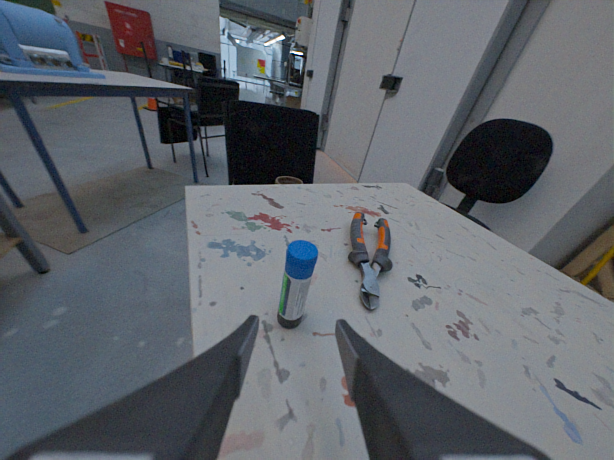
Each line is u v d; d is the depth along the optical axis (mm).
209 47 5852
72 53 1093
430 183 1646
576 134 1016
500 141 1115
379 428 53
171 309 961
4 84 790
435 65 1528
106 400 679
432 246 395
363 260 298
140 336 848
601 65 936
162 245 1266
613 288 1268
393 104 1929
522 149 1064
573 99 1019
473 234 467
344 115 3005
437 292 298
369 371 64
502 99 1284
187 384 52
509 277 359
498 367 222
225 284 245
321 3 3206
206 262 267
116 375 735
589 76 970
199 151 2650
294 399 169
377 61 2312
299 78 4592
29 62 948
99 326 850
